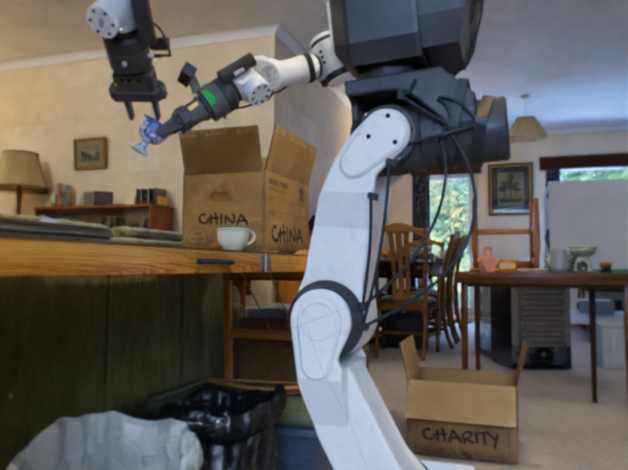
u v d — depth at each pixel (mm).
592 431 2500
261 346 2280
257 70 1466
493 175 7610
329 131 5576
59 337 1565
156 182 4541
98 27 1091
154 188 4325
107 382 1742
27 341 1463
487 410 2053
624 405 2980
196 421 1326
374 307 1101
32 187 4878
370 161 998
